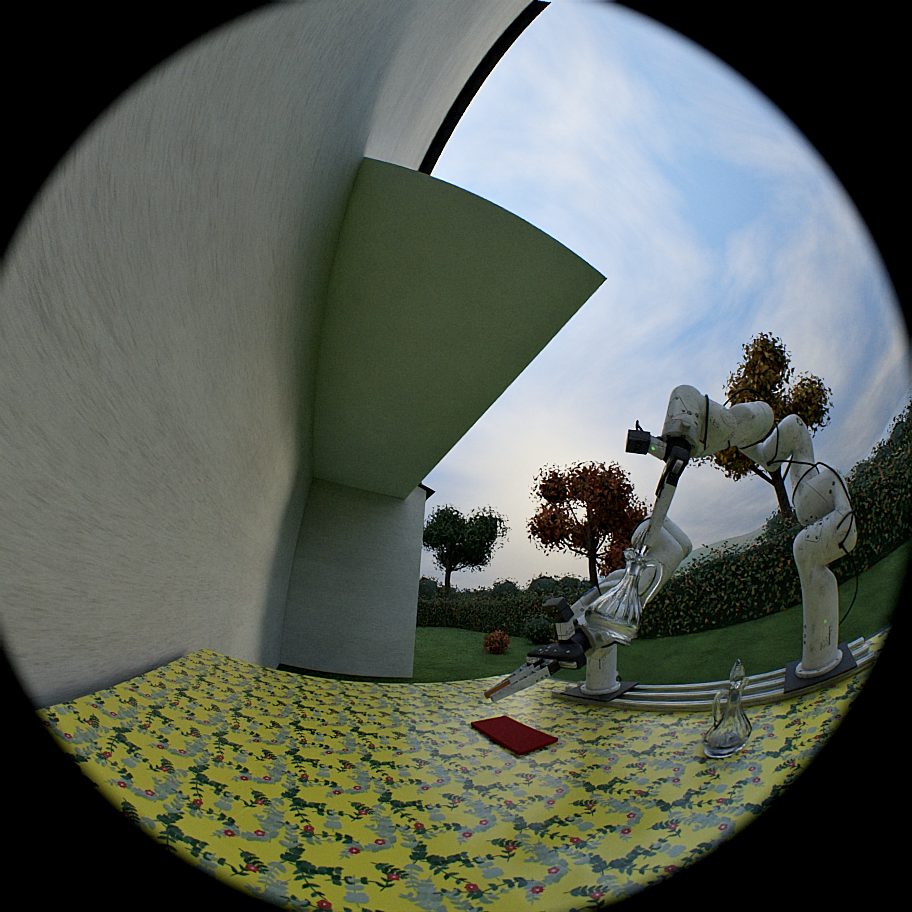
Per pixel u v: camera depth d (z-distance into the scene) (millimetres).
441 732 413
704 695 257
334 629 3055
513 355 1889
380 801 157
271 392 1150
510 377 2078
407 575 3845
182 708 192
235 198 310
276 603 2248
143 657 259
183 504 543
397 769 250
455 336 1787
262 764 164
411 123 953
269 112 177
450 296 1523
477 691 722
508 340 1779
